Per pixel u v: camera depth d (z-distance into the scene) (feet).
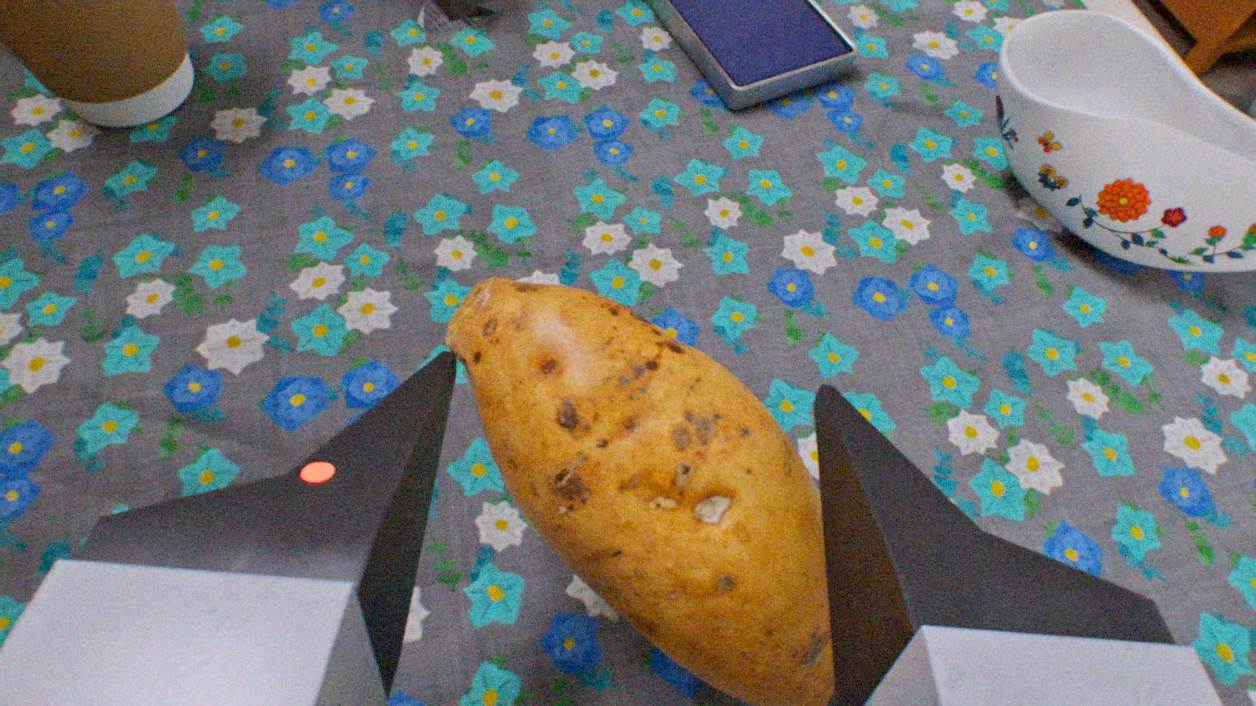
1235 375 0.856
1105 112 0.979
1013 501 0.762
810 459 0.771
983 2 1.172
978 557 0.383
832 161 0.981
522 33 1.059
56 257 0.832
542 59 1.040
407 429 0.430
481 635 0.666
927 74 1.080
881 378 0.825
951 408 0.812
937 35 1.125
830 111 1.028
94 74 0.837
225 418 0.752
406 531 0.417
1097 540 0.749
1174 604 0.722
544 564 0.698
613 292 0.856
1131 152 0.820
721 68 0.996
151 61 0.867
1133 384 0.842
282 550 0.345
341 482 0.386
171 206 0.877
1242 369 0.861
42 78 0.846
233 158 0.918
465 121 0.974
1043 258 0.924
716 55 1.015
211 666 0.299
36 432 0.732
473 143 0.956
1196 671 0.335
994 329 0.867
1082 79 0.971
